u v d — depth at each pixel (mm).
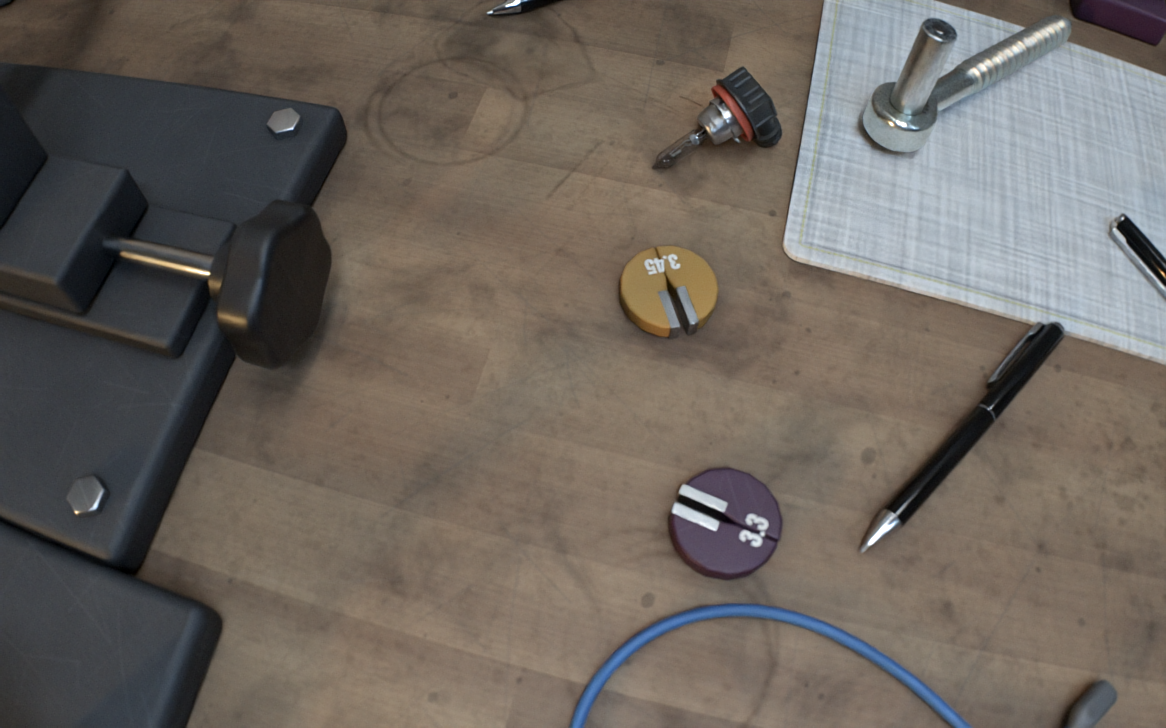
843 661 278
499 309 342
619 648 277
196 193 343
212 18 430
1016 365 322
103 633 258
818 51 412
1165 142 392
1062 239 359
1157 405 324
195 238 318
